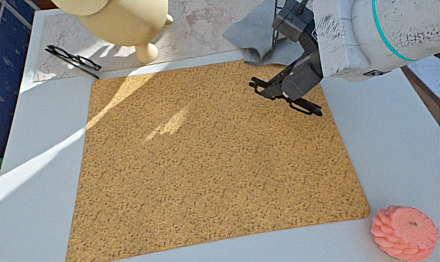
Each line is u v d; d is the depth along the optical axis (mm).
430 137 536
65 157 563
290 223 470
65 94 641
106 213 499
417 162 514
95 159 552
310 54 415
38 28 749
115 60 681
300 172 512
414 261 409
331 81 613
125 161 546
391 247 413
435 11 264
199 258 458
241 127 566
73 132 591
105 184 525
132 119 592
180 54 679
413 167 510
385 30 299
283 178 508
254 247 460
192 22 731
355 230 464
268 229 468
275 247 458
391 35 298
